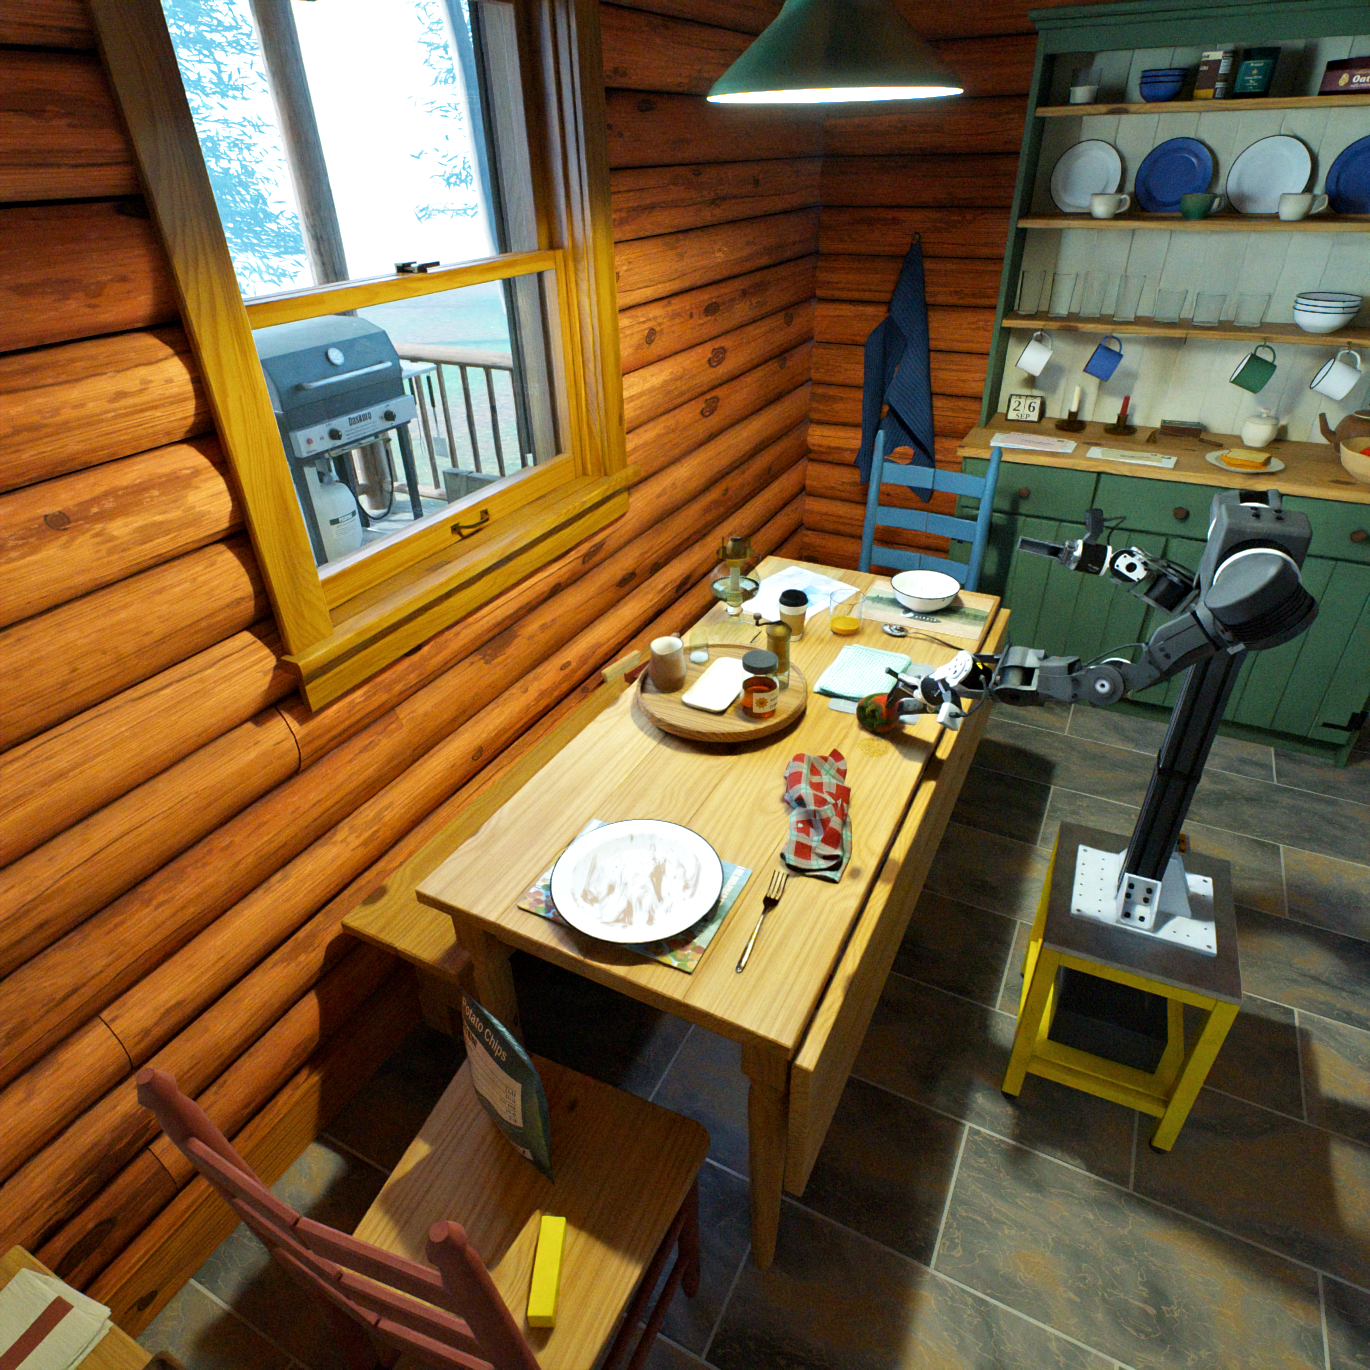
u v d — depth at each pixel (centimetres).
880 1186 166.3
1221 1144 171.8
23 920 116.8
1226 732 286.6
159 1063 143.3
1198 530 255.7
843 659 184.4
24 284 100.8
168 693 129.2
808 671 184.5
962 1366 141.6
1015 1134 174.4
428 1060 191.5
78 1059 129.4
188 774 135.8
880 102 285.3
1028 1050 171.3
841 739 163.2
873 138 288.0
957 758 179.2
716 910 126.7
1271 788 264.5
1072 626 287.0
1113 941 156.0
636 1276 113.5
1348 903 224.5
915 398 308.0
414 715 178.7
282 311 135.7
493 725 203.7
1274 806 257.4
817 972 117.5
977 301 298.5
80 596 117.3
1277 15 212.8
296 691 153.1
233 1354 145.3
